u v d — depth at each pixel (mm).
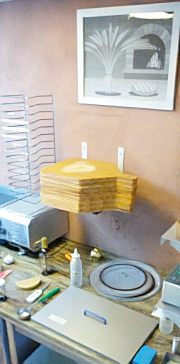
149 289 1930
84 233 2391
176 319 1277
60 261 2210
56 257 2255
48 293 1860
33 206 2263
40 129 2268
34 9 1977
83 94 1983
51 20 1945
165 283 1277
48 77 2091
